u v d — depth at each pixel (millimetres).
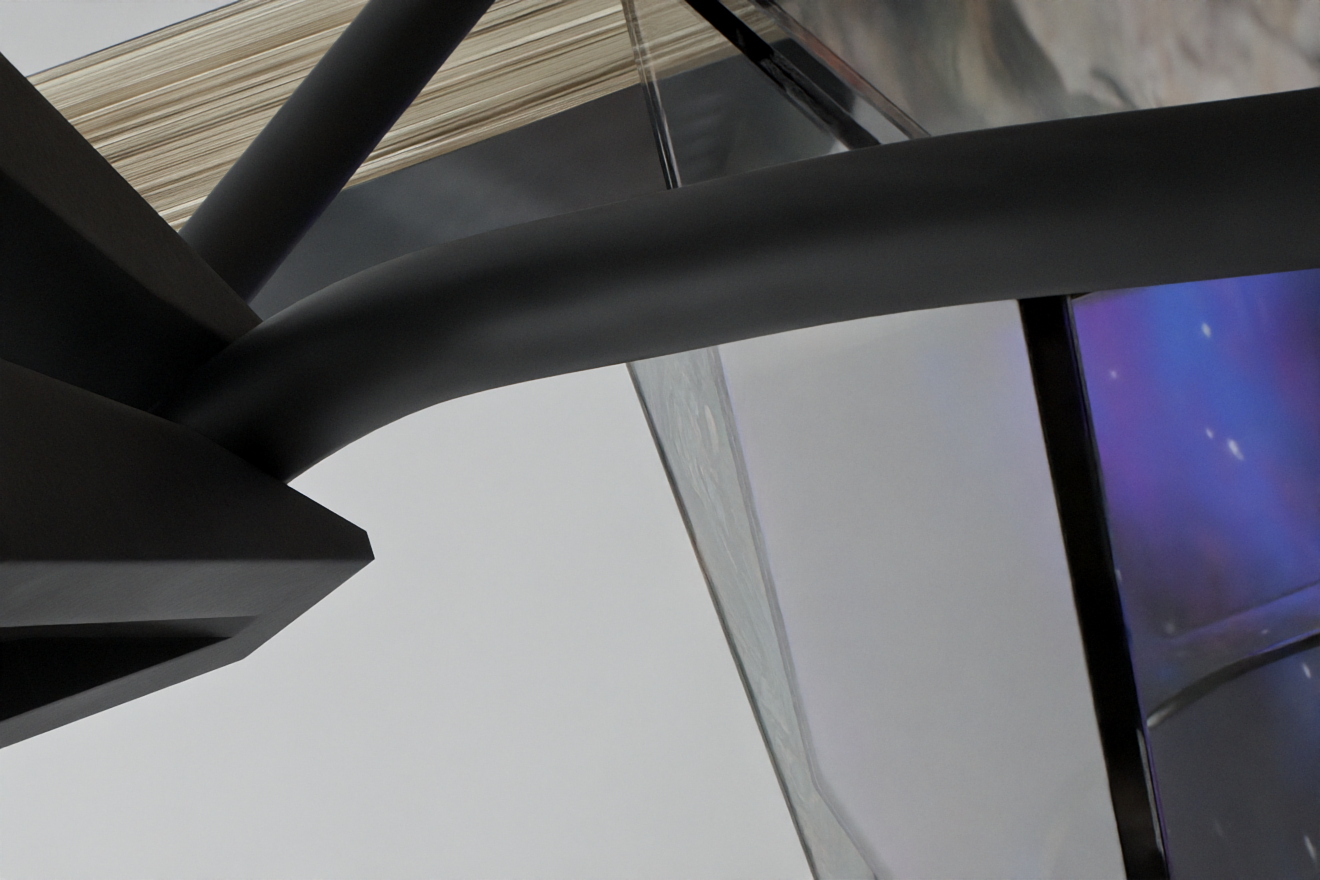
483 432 767
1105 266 118
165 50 532
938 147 121
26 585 121
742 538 705
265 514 140
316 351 137
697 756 764
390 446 766
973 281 121
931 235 120
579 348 130
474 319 132
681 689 764
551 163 539
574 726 763
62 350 142
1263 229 115
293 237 211
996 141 120
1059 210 118
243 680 762
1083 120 119
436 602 764
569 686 764
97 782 760
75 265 137
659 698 764
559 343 130
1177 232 116
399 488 766
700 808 763
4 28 770
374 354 135
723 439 687
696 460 727
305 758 762
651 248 127
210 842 760
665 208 127
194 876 760
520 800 762
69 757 761
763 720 759
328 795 761
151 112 526
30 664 143
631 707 764
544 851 762
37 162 135
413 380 135
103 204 139
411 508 766
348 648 763
